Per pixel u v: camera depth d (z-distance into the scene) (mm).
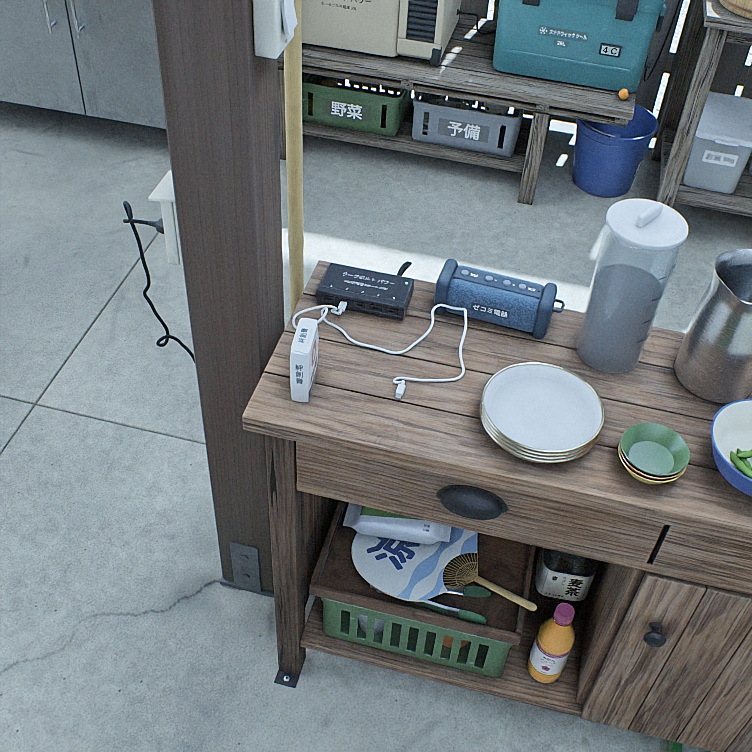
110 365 2424
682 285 2791
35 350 2449
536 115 2827
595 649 1590
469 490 1301
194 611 1924
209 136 1198
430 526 1691
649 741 1772
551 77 2817
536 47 2762
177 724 1750
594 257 2867
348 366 1352
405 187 3088
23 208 2899
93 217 2882
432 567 1668
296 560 1546
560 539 1334
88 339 2490
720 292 1237
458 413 1299
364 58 2876
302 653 1810
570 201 3081
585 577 1677
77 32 2785
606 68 2750
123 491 2135
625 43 2685
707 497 1212
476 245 2878
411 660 1730
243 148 1198
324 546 1682
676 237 1208
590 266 2833
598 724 1792
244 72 1124
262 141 1238
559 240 2920
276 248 1414
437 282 1402
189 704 1779
